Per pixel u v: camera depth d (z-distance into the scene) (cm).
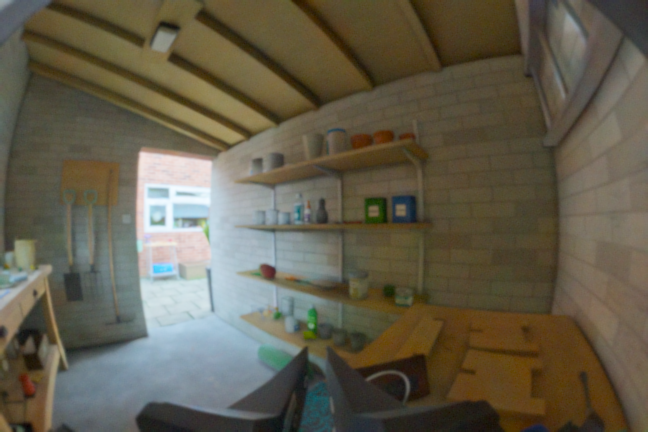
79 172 152.5
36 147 115.5
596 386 14.8
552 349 33.7
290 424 6.3
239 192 235.0
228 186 251.1
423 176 116.1
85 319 151.2
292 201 182.5
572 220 53.3
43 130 118.8
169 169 491.8
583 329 34.4
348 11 87.4
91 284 157.1
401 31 92.3
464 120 98.9
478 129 94.5
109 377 118.2
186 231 525.5
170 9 71.0
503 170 87.7
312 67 131.1
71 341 135.2
